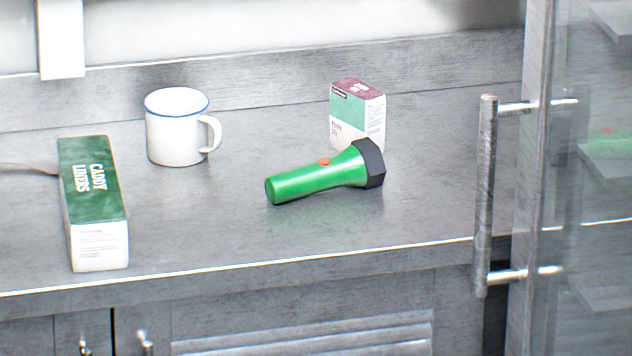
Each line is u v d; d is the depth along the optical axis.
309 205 2.457
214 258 2.328
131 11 2.623
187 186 2.498
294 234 2.387
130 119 2.675
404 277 2.409
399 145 2.620
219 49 2.682
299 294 2.378
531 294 2.318
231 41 2.682
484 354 2.518
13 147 2.592
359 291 2.400
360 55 2.731
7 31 2.586
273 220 2.419
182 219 2.416
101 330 2.322
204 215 2.427
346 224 2.413
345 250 2.352
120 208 2.302
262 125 2.669
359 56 2.731
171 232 2.385
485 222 2.286
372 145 2.487
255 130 2.654
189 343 2.372
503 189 2.508
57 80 2.621
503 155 2.598
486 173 2.258
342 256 2.347
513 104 2.237
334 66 2.727
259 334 2.394
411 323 2.445
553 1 2.158
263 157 2.579
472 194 2.493
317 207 2.453
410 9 2.737
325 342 2.426
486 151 2.246
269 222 2.414
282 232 2.391
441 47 2.761
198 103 2.588
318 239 2.376
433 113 2.715
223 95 2.698
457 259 2.395
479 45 2.777
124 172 2.531
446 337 2.465
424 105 2.739
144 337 2.342
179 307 2.339
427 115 2.709
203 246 2.355
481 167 2.257
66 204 2.319
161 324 2.342
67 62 2.583
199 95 2.582
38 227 2.390
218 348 2.382
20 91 2.613
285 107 2.724
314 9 2.696
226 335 2.384
